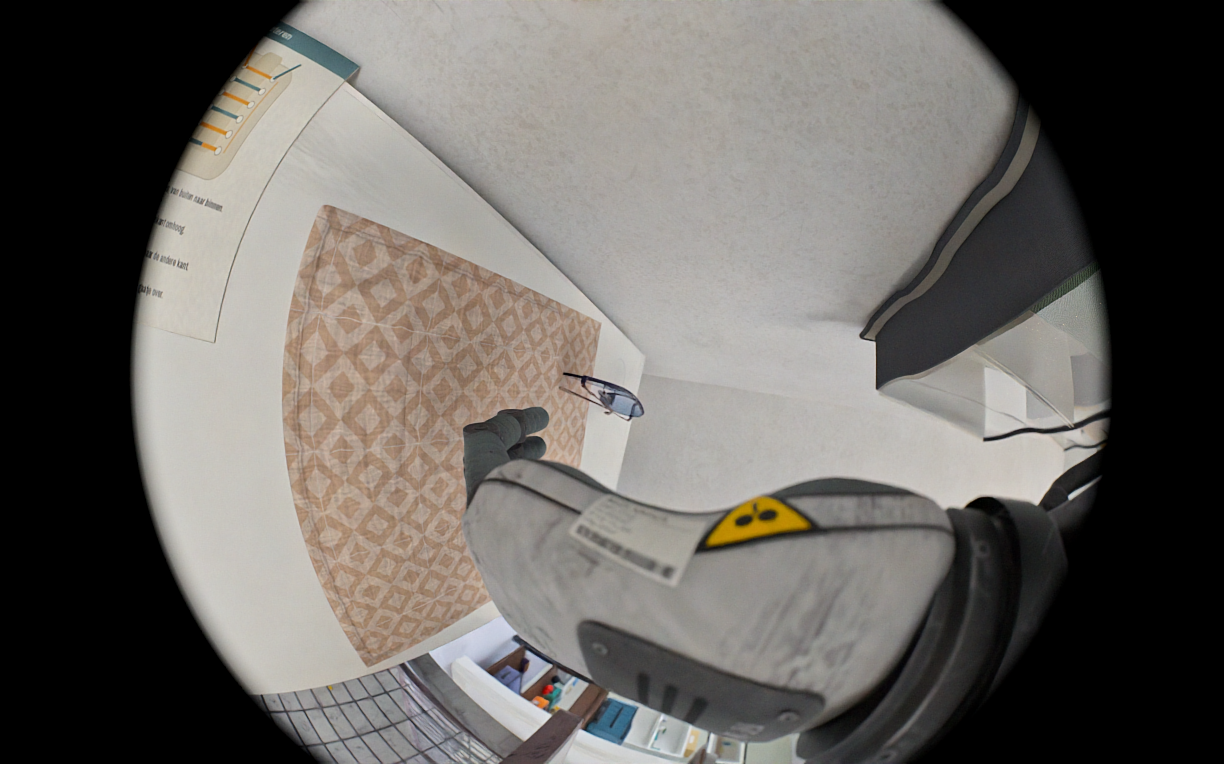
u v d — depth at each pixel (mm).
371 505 103
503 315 187
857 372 319
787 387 518
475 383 173
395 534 115
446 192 121
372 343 103
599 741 491
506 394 202
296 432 66
